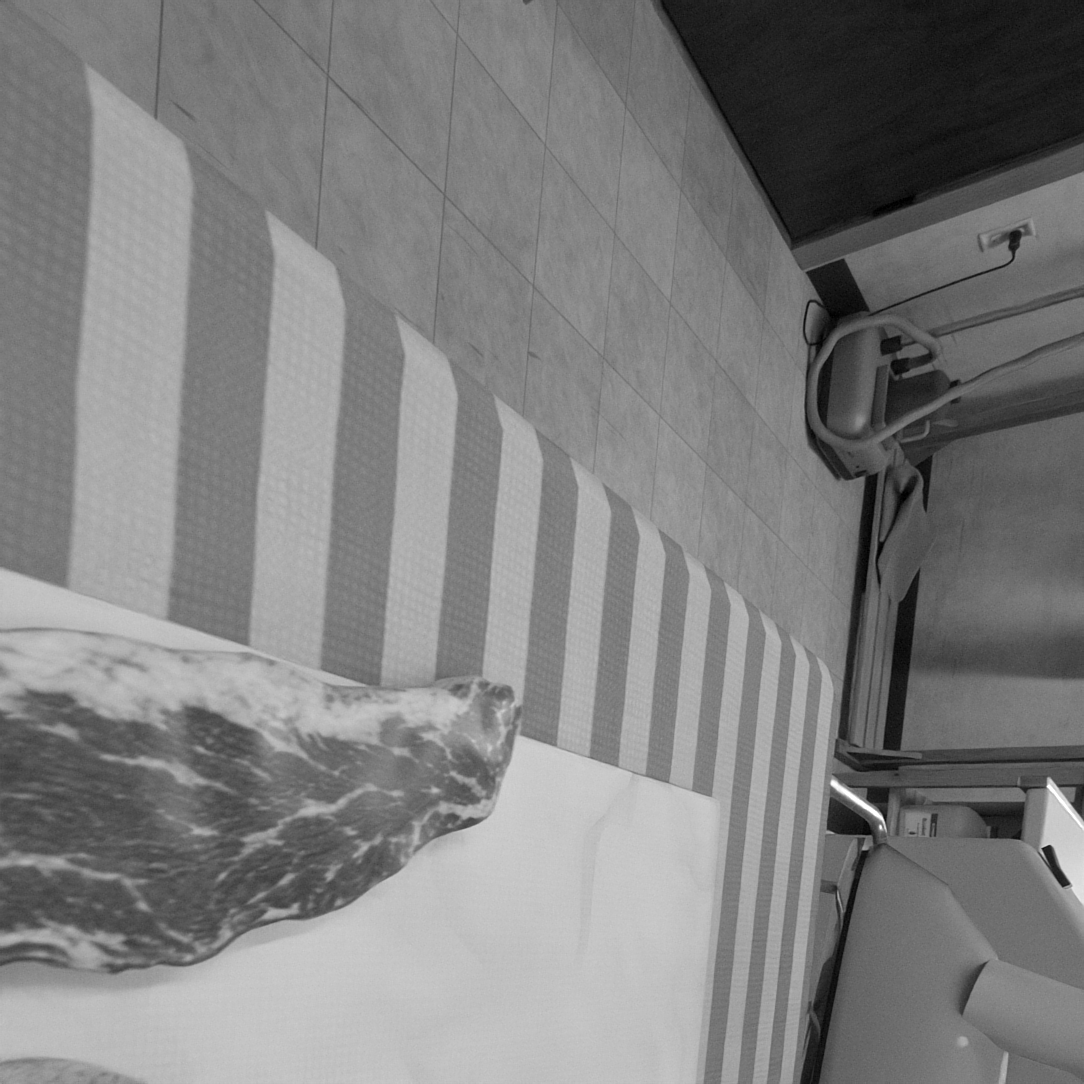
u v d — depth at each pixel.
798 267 2.375
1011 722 3.044
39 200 0.109
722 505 2.171
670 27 1.778
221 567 0.134
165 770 0.115
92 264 0.115
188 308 0.125
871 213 2.201
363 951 0.160
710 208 1.980
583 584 0.208
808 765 0.335
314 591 0.148
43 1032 0.116
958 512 3.143
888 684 3.180
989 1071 0.388
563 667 0.205
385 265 1.277
